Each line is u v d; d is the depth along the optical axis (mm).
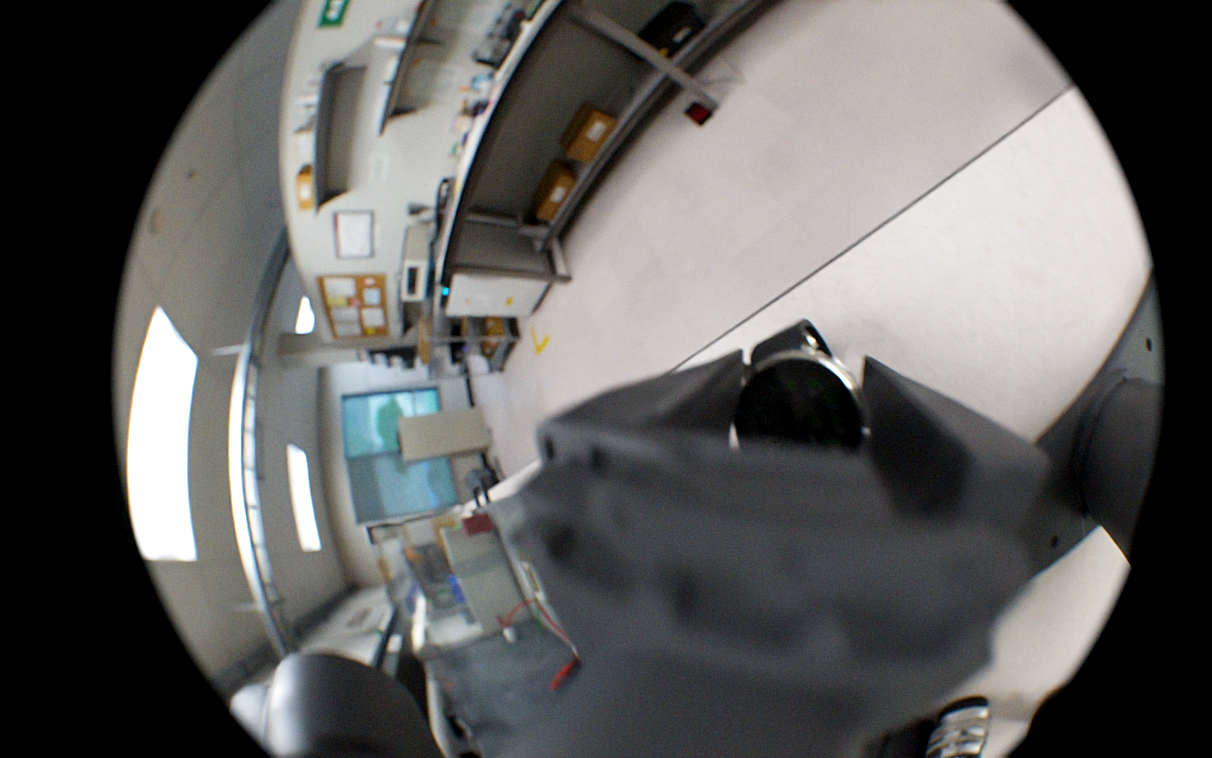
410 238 1442
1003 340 61
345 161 829
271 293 969
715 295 1165
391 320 2254
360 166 928
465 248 1649
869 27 337
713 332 1190
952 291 78
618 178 1528
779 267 951
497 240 1854
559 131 1424
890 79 421
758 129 886
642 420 54
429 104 868
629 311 1549
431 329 2070
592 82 1156
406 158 1089
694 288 1237
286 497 1307
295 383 1942
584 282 1838
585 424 51
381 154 958
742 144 955
